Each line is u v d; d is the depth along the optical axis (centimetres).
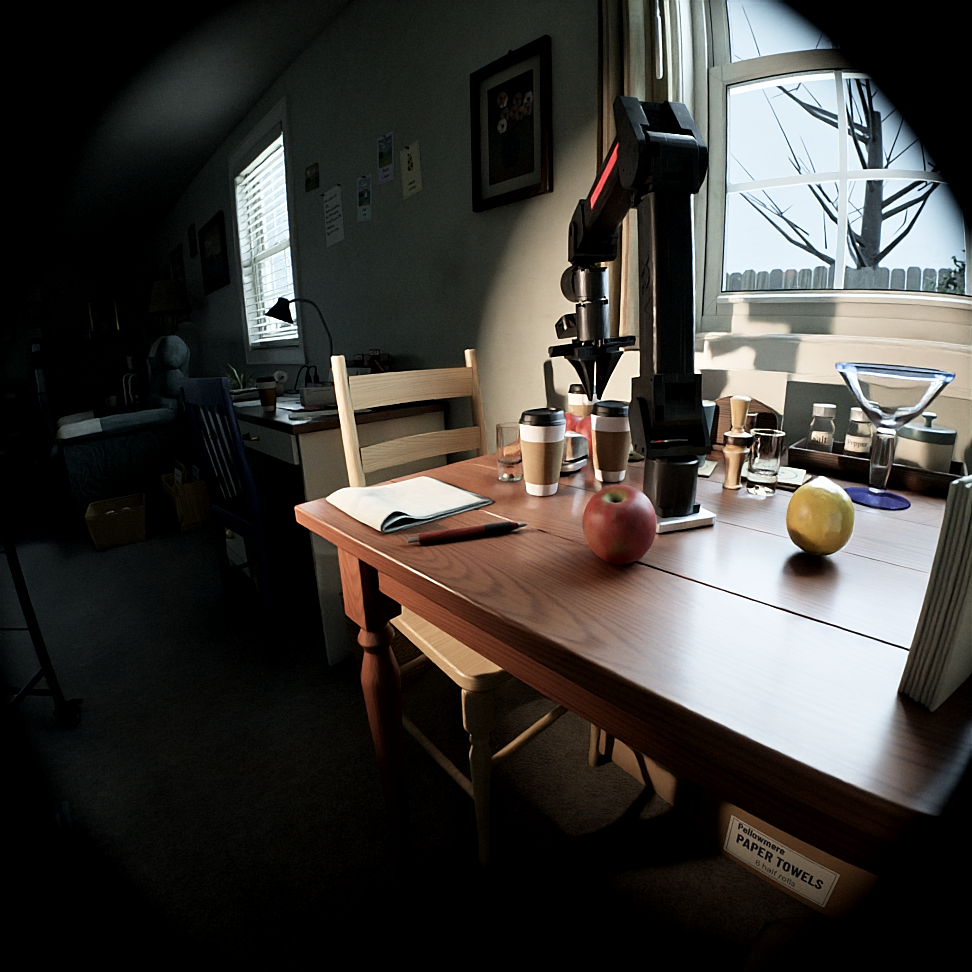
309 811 103.4
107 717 127.7
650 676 30.1
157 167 302.9
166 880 84.1
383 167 170.4
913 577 39.8
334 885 87.2
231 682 146.1
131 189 334.7
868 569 41.9
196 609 188.6
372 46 161.0
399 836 79.8
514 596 40.2
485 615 38.9
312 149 204.2
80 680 142.5
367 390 101.1
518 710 134.2
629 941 76.1
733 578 41.9
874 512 55.9
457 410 169.2
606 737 116.1
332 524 57.6
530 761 117.1
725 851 89.6
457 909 83.3
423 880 88.8
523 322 139.7
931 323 77.2
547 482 64.5
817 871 74.6
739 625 34.9
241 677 148.6
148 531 273.8
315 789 109.3
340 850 94.6
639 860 90.9
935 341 77.3
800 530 43.7
